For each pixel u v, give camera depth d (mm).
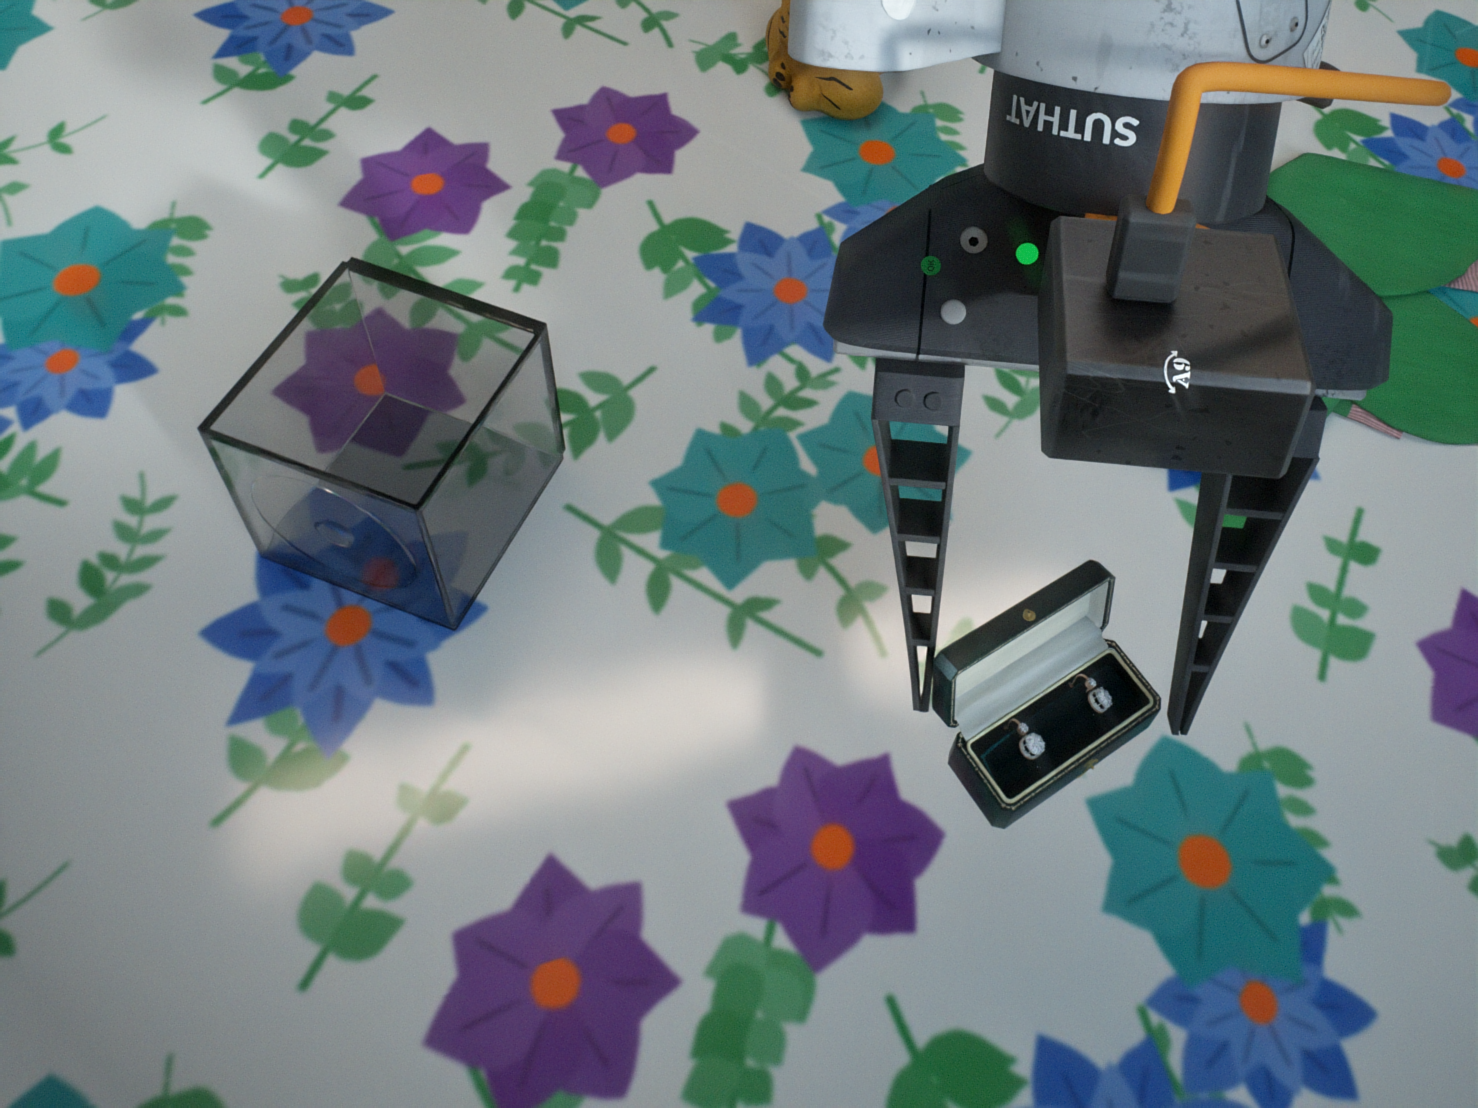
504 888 407
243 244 562
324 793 420
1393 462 545
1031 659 360
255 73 631
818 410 534
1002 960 407
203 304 540
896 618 478
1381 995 411
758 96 654
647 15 686
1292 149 666
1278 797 448
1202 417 223
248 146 599
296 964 388
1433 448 551
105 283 542
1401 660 486
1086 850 431
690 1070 380
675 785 432
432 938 396
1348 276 299
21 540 466
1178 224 220
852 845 425
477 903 403
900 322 302
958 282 298
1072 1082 387
